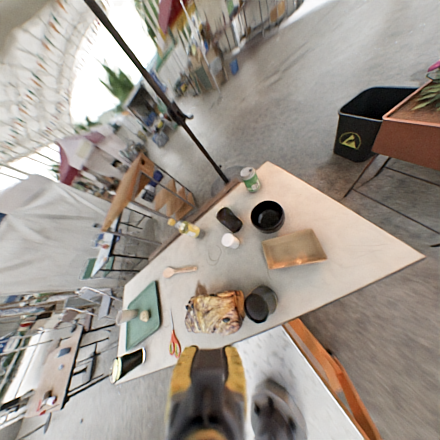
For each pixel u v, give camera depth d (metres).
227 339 0.376
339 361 0.565
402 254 0.242
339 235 0.317
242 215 0.531
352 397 0.380
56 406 0.866
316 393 0.299
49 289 1.766
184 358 0.123
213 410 0.060
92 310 1.824
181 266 0.631
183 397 0.077
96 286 2.250
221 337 0.389
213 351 0.086
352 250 0.291
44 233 2.100
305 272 0.330
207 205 1.136
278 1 3.021
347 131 0.797
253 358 0.405
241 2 3.549
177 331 0.494
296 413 0.288
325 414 0.278
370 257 0.268
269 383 0.346
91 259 2.091
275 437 0.244
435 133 0.363
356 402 0.361
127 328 0.677
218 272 0.492
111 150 5.061
